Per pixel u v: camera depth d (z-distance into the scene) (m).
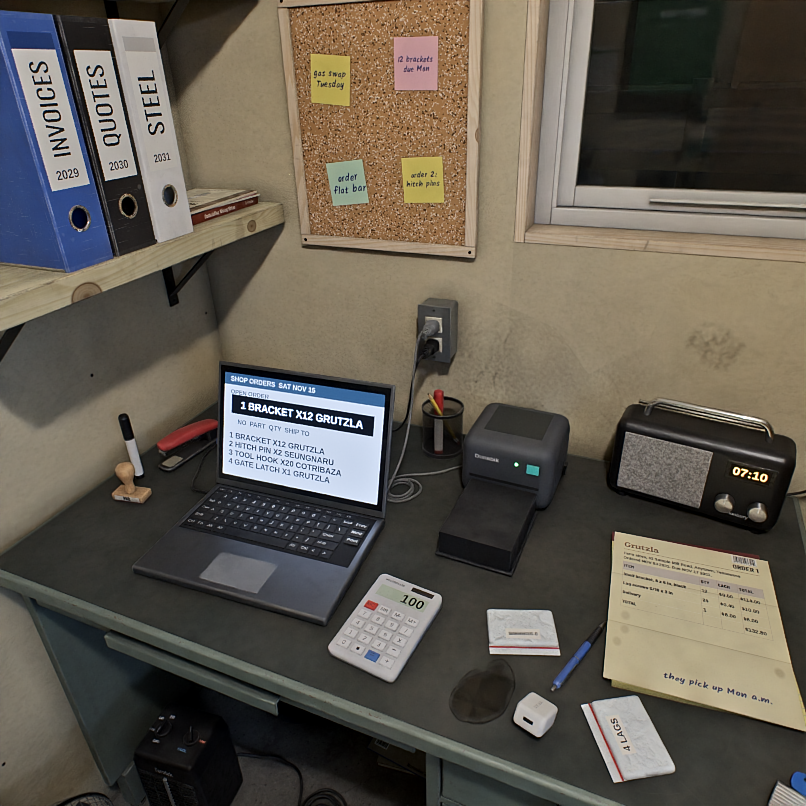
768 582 0.868
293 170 1.173
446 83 0.986
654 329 1.042
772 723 0.696
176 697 1.413
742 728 0.692
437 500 1.075
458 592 0.884
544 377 1.162
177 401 1.344
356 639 0.799
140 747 1.228
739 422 0.973
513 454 0.998
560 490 1.091
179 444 1.177
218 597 0.889
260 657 0.795
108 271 0.838
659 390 1.086
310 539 0.966
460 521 0.953
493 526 0.941
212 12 1.096
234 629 0.836
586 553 0.948
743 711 0.697
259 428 1.059
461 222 1.079
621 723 0.690
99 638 1.164
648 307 1.030
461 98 0.987
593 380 1.126
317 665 0.782
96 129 0.794
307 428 1.027
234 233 1.071
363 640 0.794
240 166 1.215
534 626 0.814
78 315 1.077
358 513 1.050
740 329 0.989
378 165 1.091
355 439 1.000
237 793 1.368
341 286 1.248
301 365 1.382
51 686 1.152
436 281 1.160
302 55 1.057
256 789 1.375
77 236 0.794
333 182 1.139
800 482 1.061
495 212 1.059
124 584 0.917
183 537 0.981
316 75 1.061
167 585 0.912
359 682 0.758
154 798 1.280
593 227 1.070
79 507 1.086
